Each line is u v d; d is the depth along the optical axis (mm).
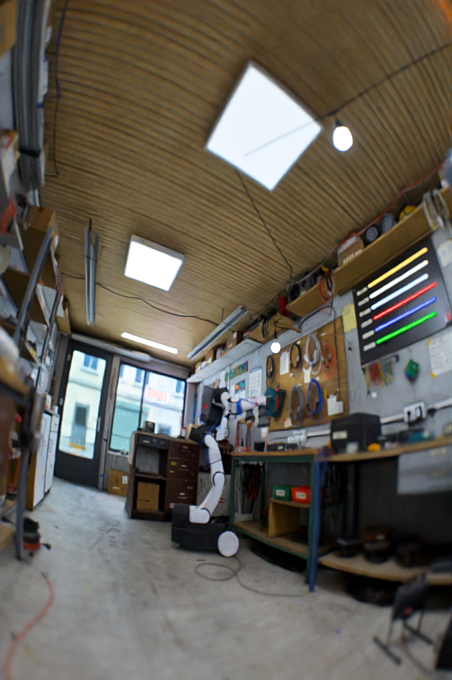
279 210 1998
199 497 3235
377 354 1863
